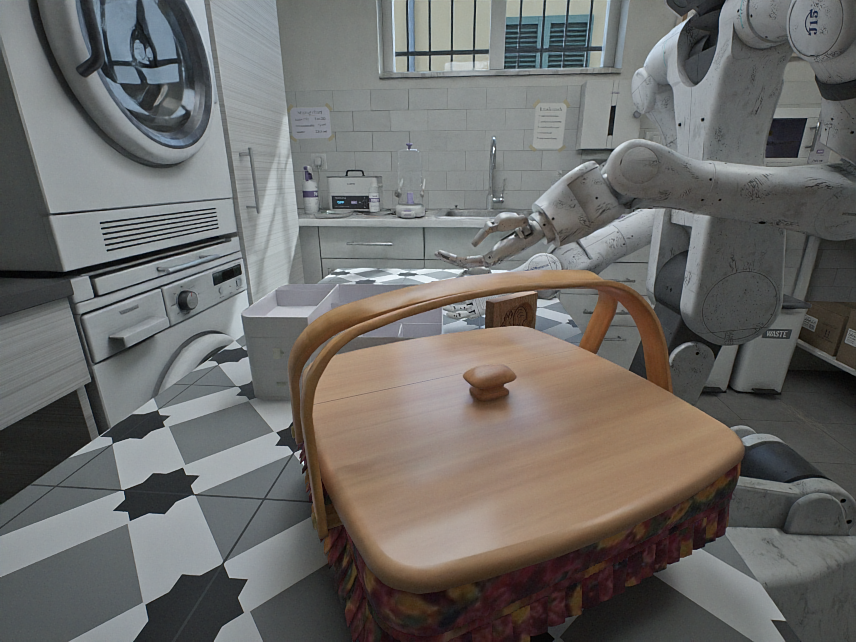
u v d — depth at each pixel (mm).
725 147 704
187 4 1005
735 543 836
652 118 947
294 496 482
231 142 1274
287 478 511
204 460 543
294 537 427
